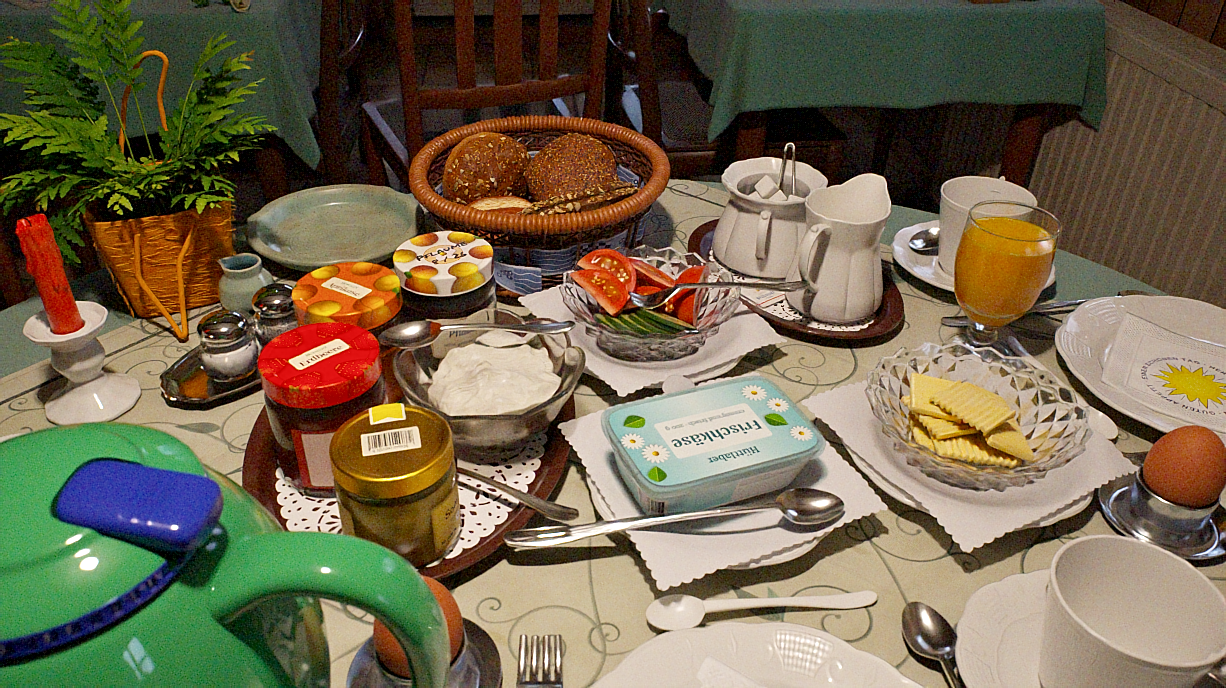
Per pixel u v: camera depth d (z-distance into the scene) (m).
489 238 0.773
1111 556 0.482
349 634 0.518
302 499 0.598
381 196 0.934
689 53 1.974
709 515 0.557
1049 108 1.925
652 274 0.759
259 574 0.336
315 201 0.929
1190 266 1.538
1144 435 0.673
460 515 0.590
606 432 0.632
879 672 0.480
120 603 0.312
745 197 0.801
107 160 0.747
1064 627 0.444
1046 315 0.806
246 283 0.760
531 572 0.557
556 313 0.756
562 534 0.555
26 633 0.298
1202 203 1.507
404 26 1.551
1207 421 0.674
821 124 1.975
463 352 0.649
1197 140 1.517
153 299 0.744
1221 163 1.467
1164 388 0.707
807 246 0.726
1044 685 0.479
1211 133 1.481
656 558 0.537
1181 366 0.731
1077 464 0.615
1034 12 1.681
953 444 0.604
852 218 0.790
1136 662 0.418
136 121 1.629
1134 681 0.427
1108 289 0.847
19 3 1.598
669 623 0.524
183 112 0.760
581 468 0.634
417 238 0.708
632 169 0.905
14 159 1.799
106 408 0.667
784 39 1.661
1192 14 1.696
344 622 0.524
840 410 0.652
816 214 0.742
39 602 0.302
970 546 0.551
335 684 0.491
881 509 0.572
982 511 0.576
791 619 0.531
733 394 0.618
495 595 0.542
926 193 2.616
